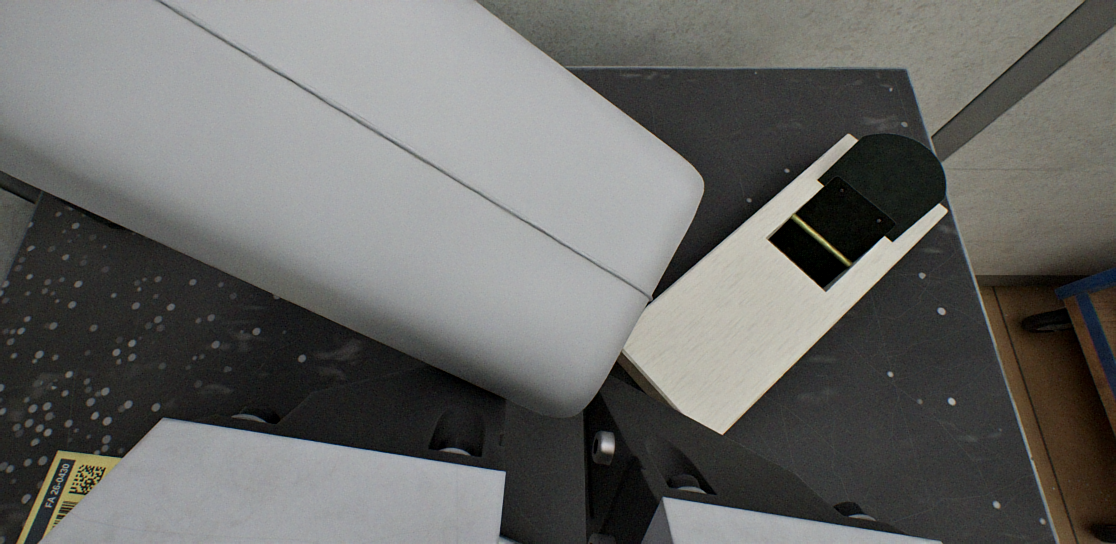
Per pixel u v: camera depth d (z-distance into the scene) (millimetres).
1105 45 598
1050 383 1301
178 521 51
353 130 67
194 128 61
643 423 100
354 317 80
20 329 330
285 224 66
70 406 312
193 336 328
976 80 653
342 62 66
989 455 301
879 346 325
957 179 877
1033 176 867
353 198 68
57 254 349
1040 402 1284
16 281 342
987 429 306
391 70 68
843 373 319
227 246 69
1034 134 758
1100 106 699
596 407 114
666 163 86
